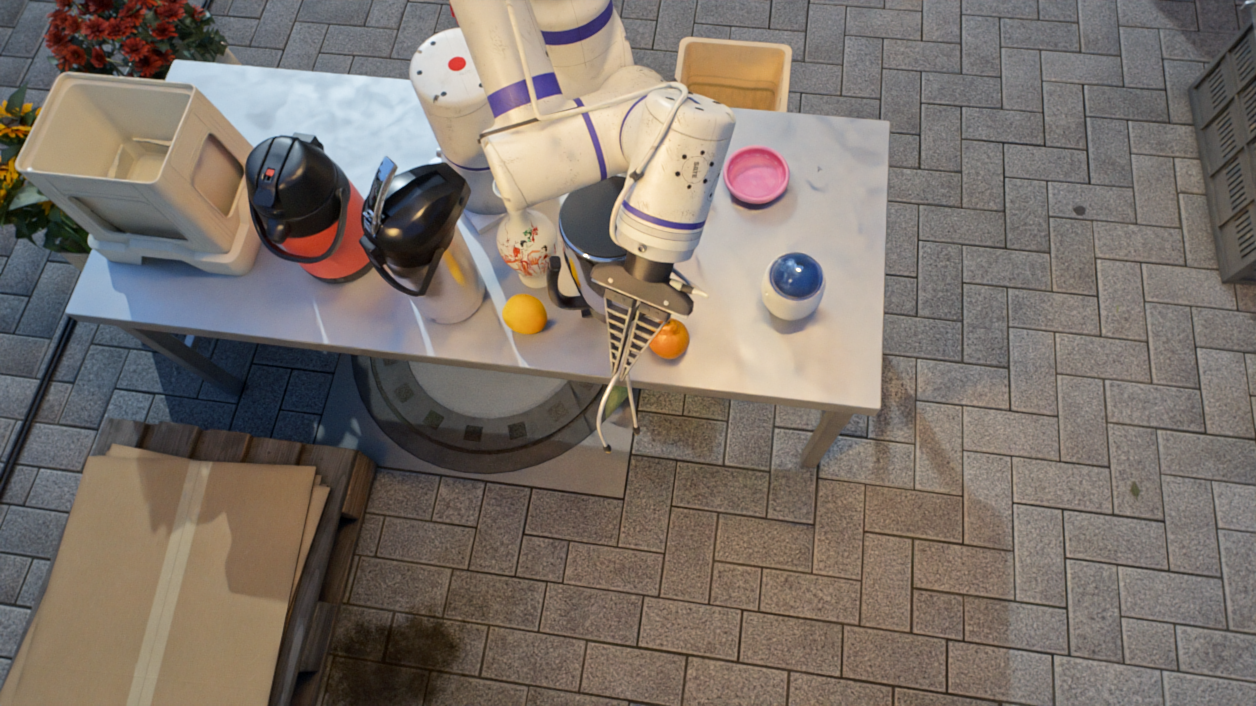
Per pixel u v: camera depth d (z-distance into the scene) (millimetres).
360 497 1788
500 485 1836
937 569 1725
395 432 1893
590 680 1678
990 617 1686
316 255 1347
